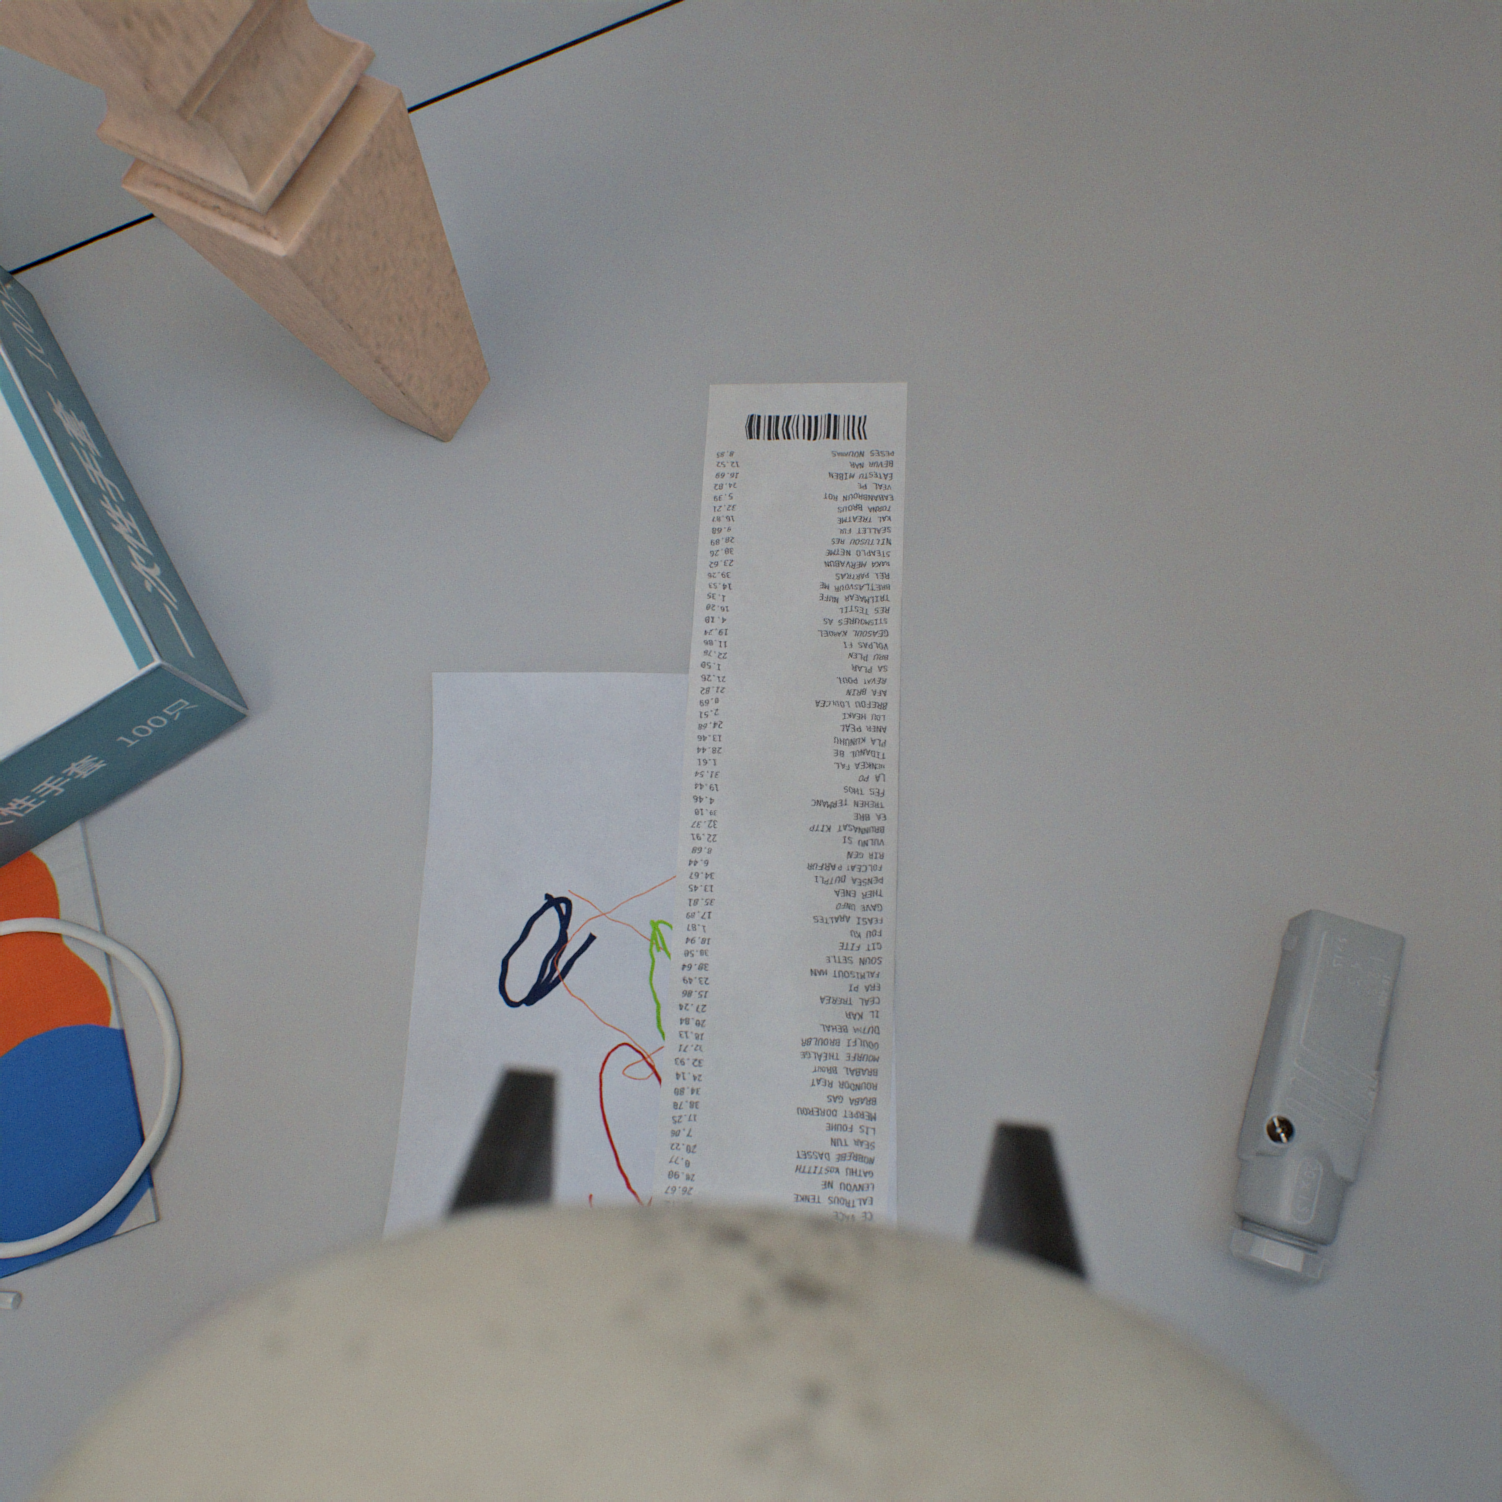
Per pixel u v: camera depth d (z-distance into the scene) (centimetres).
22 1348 35.5
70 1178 36.3
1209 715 36.8
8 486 36.9
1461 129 41.1
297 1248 35.4
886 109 43.6
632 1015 36.2
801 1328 5.2
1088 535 38.7
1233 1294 32.7
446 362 39.0
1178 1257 33.1
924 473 39.8
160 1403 5.5
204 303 44.3
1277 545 38.0
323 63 28.6
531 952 36.9
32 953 38.3
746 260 42.6
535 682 38.7
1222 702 36.9
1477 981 34.2
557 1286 5.4
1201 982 34.9
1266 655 37.1
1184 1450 5.2
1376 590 37.3
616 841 37.5
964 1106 34.6
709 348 41.8
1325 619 37.3
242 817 39.0
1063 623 38.0
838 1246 5.8
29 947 38.3
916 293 41.6
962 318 41.1
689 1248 5.7
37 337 42.4
